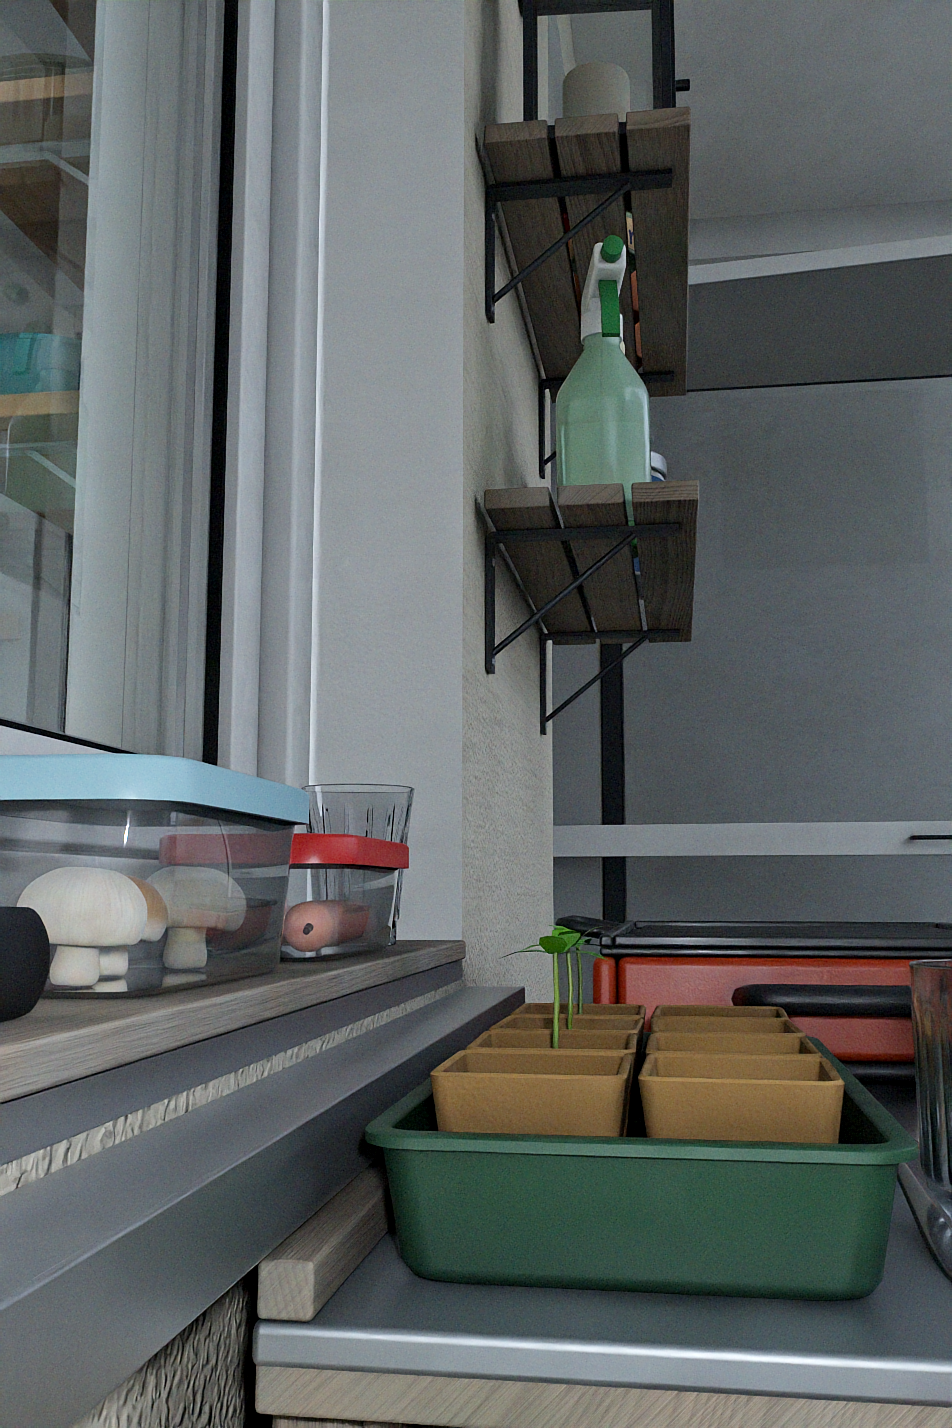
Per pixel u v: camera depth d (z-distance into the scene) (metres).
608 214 1.133
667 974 0.725
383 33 0.995
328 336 0.970
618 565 1.156
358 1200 0.414
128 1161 0.319
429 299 0.961
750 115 2.406
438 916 0.900
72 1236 0.250
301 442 0.919
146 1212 0.265
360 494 0.949
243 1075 0.445
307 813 0.536
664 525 1.022
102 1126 0.336
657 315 1.332
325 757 0.928
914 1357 0.321
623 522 1.021
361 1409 0.339
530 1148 0.365
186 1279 0.281
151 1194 0.285
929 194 2.678
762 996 0.678
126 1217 0.265
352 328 0.967
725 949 0.726
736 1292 0.363
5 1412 0.206
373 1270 0.392
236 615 0.842
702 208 2.734
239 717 0.843
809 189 2.659
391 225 0.973
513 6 1.315
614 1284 0.368
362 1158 0.437
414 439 0.948
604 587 1.239
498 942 1.077
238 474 0.854
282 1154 0.350
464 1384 0.335
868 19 2.141
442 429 0.946
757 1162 0.360
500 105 1.195
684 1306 0.359
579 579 1.035
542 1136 0.369
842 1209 0.357
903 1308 0.357
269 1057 0.473
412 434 0.949
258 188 0.903
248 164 0.883
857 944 0.715
